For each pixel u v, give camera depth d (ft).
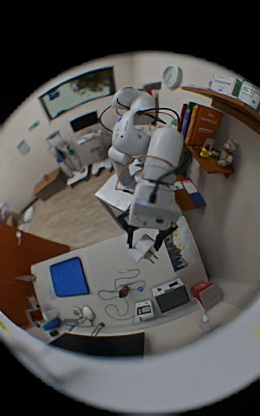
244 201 1.203
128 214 0.779
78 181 6.084
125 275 1.808
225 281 2.008
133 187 2.296
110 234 4.993
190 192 2.377
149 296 1.703
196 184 2.381
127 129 0.465
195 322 1.099
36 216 5.379
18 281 1.153
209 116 0.652
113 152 1.365
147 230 2.042
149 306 1.483
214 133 0.954
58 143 2.760
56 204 5.587
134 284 1.764
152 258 1.898
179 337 0.893
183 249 1.941
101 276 1.789
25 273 1.567
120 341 0.847
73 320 1.428
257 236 1.092
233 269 1.821
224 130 0.822
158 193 0.676
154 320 1.535
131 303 1.658
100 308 1.599
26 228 4.981
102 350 0.630
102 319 1.525
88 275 1.783
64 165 4.338
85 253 1.903
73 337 0.803
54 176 4.472
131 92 0.355
